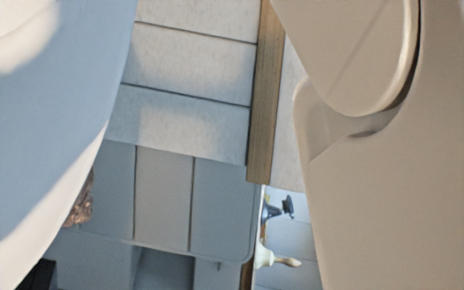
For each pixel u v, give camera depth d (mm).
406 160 104
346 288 111
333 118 115
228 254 2966
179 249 2981
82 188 606
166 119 1962
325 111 116
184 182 2870
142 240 2985
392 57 104
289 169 1953
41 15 254
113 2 282
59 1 257
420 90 102
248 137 1957
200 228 2936
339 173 110
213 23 1864
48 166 275
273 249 4654
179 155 2831
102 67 285
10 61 250
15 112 256
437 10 100
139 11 1873
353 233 110
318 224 113
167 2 1858
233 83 1911
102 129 306
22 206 273
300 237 4608
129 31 306
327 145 116
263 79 1880
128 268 4306
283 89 1883
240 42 1877
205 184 2864
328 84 110
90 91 282
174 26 1877
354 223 110
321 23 110
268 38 1844
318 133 117
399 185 105
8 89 252
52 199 285
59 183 285
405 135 104
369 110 107
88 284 4370
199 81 1918
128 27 304
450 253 101
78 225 2995
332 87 110
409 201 104
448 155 100
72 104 274
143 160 2855
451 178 100
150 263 4529
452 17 98
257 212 2927
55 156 275
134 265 4393
